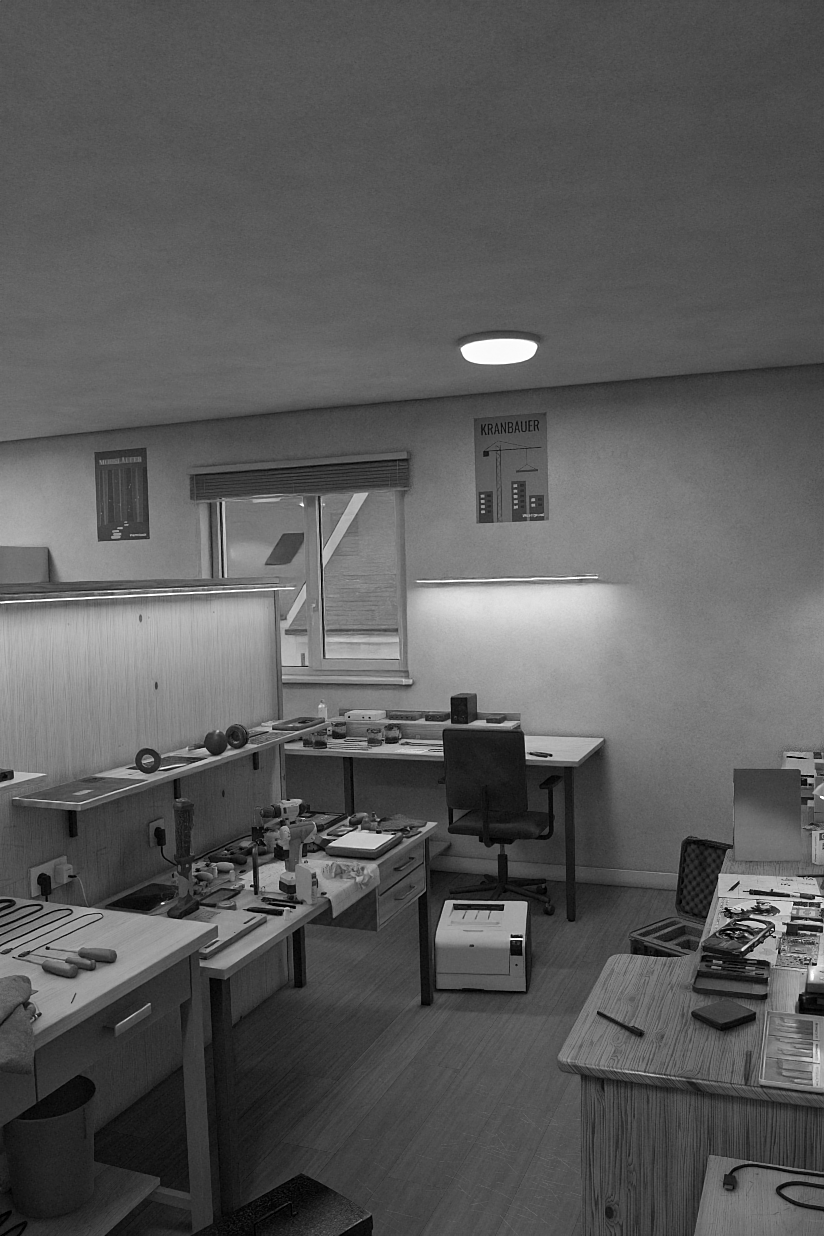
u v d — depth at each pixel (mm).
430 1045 3697
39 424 6270
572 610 5547
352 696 6065
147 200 2626
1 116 2107
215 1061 2638
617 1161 2027
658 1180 1997
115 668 3269
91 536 6709
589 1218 2055
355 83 2027
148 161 2377
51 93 2016
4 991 1939
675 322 4115
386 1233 2615
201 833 3722
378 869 3477
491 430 5658
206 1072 3526
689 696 5340
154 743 3461
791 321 4128
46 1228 2380
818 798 3873
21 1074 1838
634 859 5494
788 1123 1898
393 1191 2801
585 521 5493
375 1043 3725
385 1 1729
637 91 2088
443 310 3847
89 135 2221
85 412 5891
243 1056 3643
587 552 5499
